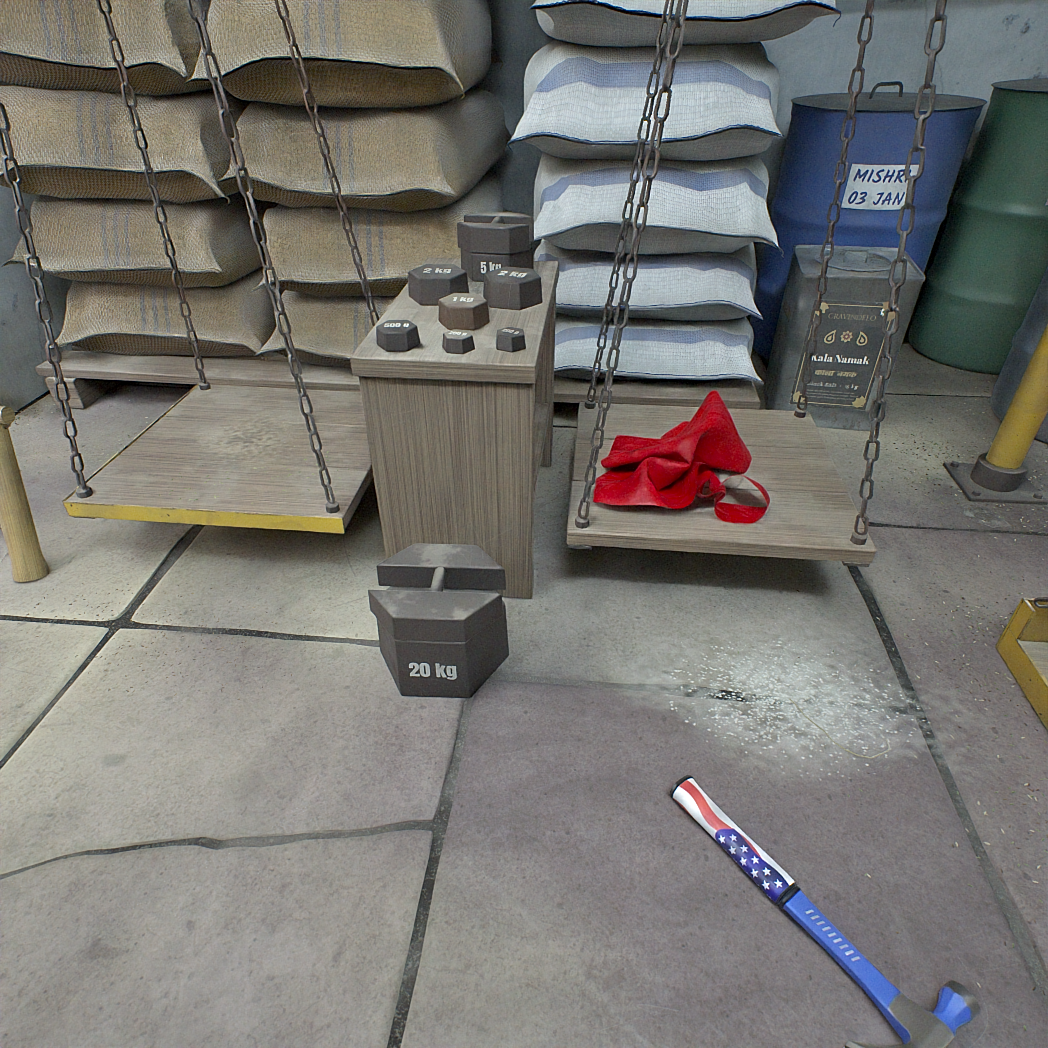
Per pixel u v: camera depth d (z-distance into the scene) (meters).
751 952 0.739
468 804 0.874
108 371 1.686
